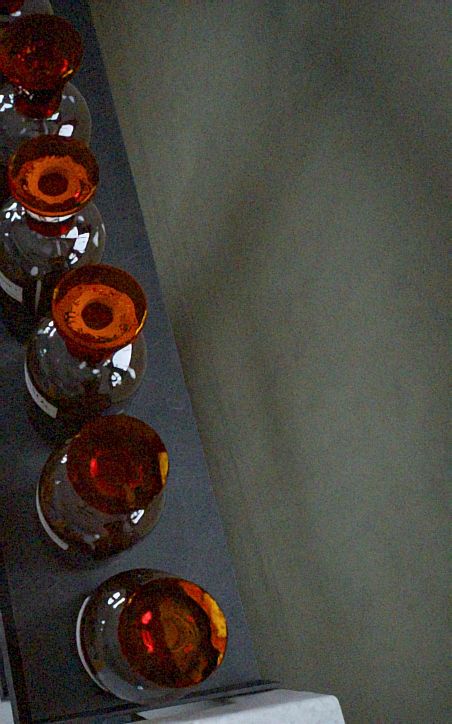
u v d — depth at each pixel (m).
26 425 0.524
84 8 0.620
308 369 0.943
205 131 1.151
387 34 0.676
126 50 1.497
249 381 1.146
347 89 0.753
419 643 0.795
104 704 0.473
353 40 0.729
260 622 1.282
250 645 0.482
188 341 1.416
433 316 0.679
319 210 0.849
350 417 0.859
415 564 0.777
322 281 0.870
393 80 0.679
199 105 1.158
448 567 0.721
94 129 0.588
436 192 0.646
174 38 1.217
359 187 0.762
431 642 0.772
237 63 0.997
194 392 1.433
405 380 0.739
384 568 0.840
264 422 1.114
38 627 0.487
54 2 0.622
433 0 0.610
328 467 0.934
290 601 1.132
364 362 0.809
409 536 0.779
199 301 1.314
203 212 1.220
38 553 0.500
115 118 0.591
